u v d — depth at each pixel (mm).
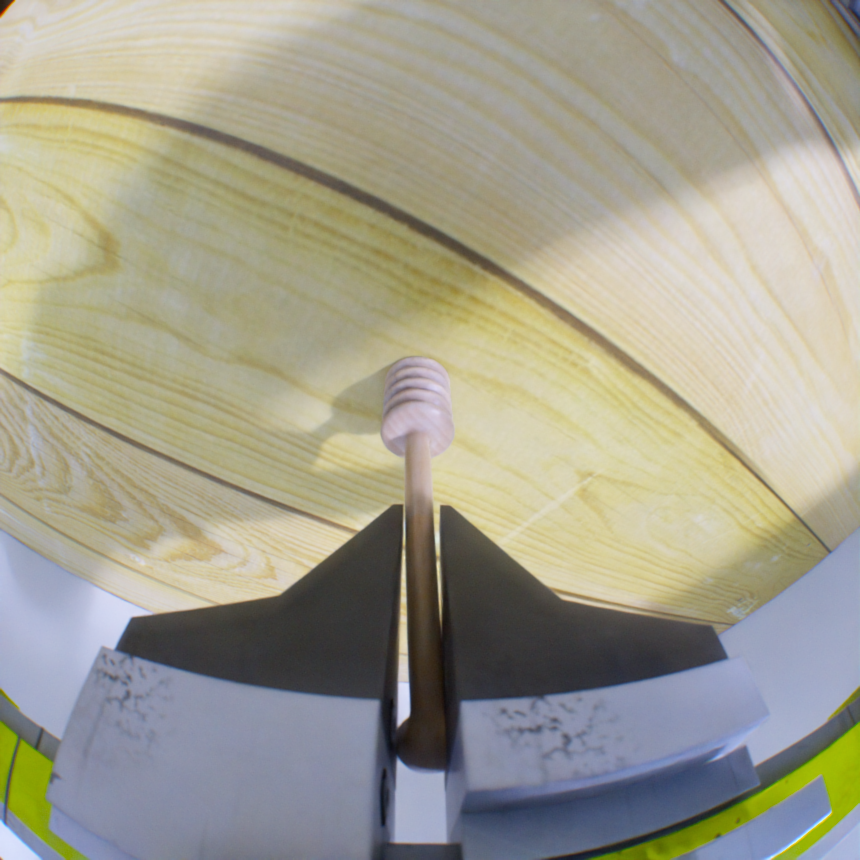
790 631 279
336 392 142
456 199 103
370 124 88
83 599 229
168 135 80
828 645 232
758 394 148
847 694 184
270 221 103
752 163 88
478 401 147
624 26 65
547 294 122
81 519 188
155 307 116
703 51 65
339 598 61
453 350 134
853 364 136
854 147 68
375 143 92
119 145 78
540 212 105
